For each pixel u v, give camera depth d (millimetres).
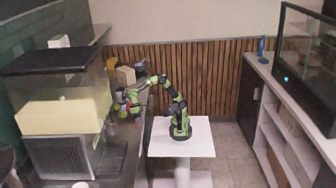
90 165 1072
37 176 1168
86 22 2204
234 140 2628
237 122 2923
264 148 2318
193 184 2118
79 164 1060
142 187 1378
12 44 1117
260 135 2268
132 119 1577
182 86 2724
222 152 2472
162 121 1834
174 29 2389
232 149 2503
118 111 1681
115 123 1533
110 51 2520
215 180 2156
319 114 1250
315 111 1294
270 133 2067
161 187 2112
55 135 991
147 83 1357
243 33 2393
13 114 1111
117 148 1267
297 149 1534
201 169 2285
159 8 2291
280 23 1704
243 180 2131
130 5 2285
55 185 1113
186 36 2422
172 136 1623
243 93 2525
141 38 2445
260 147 2336
